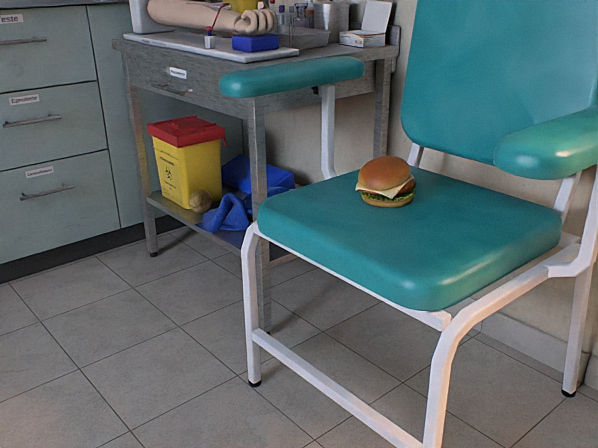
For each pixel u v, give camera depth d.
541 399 1.435
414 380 1.506
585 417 1.377
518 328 1.592
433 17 1.347
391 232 1.096
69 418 1.397
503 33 1.221
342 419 1.382
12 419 1.397
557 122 0.859
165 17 1.669
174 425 1.372
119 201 2.090
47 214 1.937
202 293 1.910
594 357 1.446
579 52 1.117
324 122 1.462
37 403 1.446
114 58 1.915
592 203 1.001
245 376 1.529
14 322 1.771
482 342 1.649
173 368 1.562
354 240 1.078
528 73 1.194
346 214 1.176
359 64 1.408
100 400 1.453
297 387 1.487
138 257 2.147
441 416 1.003
